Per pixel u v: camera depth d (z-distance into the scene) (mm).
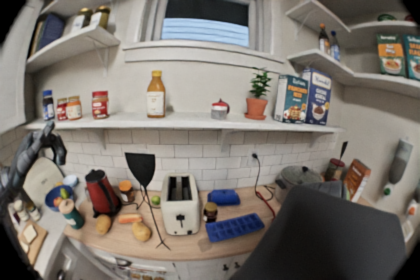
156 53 549
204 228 548
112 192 540
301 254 57
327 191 170
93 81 524
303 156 909
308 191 123
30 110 365
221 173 810
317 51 450
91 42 373
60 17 249
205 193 799
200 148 737
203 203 714
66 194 436
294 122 563
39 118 425
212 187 830
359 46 547
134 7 433
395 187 311
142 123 424
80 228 349
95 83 530
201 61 609
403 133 296
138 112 598
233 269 527
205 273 511
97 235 364
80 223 356
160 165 725
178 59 579
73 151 589
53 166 516
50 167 485
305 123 603
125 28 478
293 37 639
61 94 479
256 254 67
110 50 498
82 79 500
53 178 476
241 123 487
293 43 651
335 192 157
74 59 445
